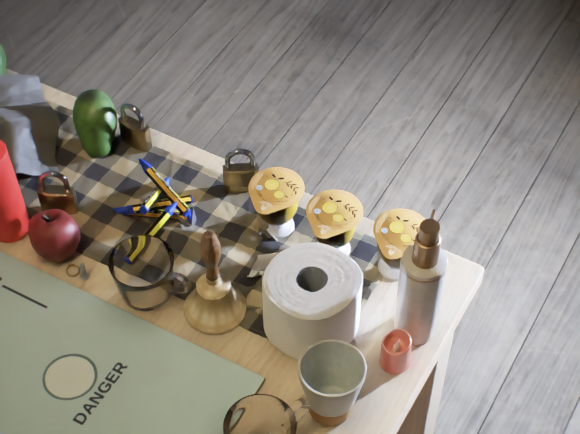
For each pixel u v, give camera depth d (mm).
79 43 2903
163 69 2840
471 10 2996
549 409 2206
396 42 2911
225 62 2858
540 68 2850
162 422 1340
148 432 1331
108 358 1398
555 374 2259
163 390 1369
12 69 2837
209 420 1342
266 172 1503
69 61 2858
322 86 2803
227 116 2731
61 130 1663
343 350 1320
